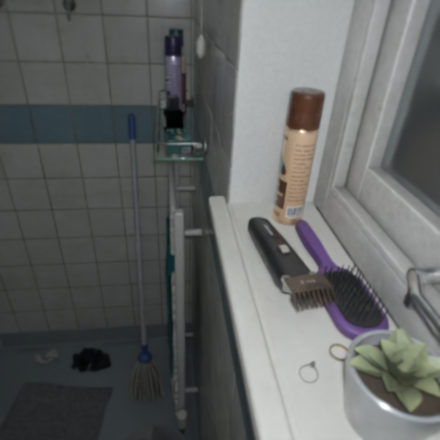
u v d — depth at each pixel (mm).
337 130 561
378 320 406
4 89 1356
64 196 1610
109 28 1290
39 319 1974
